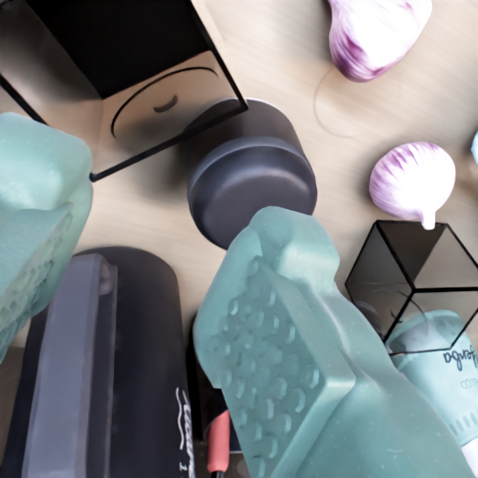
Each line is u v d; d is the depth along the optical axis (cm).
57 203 6.7
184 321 39.9
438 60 31.9
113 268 30.2
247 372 7.5
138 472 21.9
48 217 6.5
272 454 6.6
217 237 26.0
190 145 27.5
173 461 23.6
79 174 7.1
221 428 33.5
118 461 21.9
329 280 8.8
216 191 24.3
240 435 7.3
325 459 6.4
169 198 32.0
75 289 24.4
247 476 37.8
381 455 5.8
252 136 25.6
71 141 7.2
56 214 6.6
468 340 49.8
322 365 6.4
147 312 29.2
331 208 37.2
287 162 25.2
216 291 8.9
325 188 35.7
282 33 27.5
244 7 26.0
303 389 6.5
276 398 6.9
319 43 28.6
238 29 26.6
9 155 6.4
